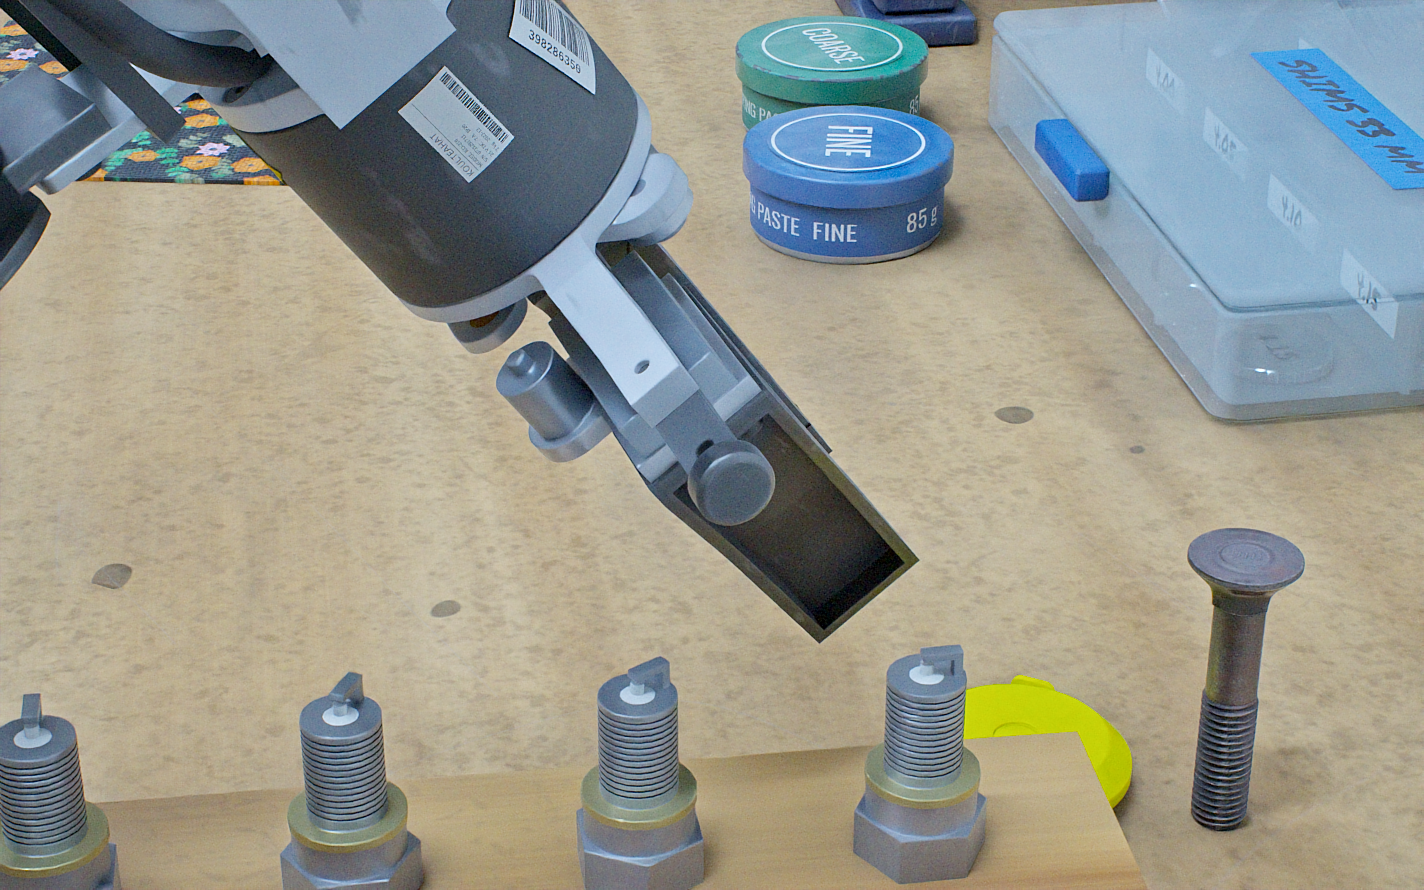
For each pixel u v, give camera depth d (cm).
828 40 92.8
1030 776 49.0
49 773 43.4
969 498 69.7
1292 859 56.0
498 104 43.0
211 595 65.3
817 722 60.4
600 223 44.8
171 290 81.2
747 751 59.4
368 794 44.4
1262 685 61.8
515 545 67.5
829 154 83.3
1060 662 62.7
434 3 41.4
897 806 45.7
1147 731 60.1
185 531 68.1
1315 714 60.8
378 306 80.2
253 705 61.0
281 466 71.2
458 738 59.8
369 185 43.3
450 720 60.5
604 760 45.0
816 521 50.1
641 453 43.6
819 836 47.4
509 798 48.4
